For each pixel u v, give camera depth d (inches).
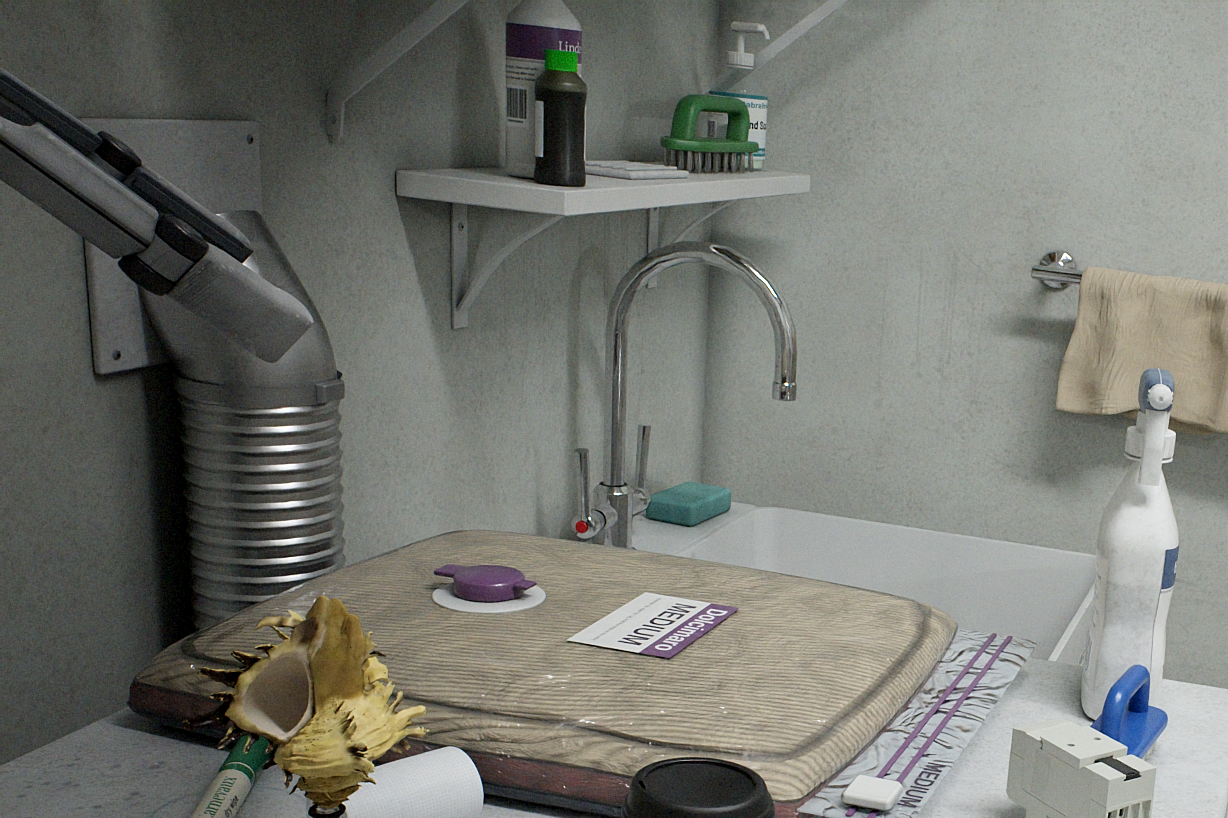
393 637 37.81
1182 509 79.66
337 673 27.00
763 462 83.08
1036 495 80.86
